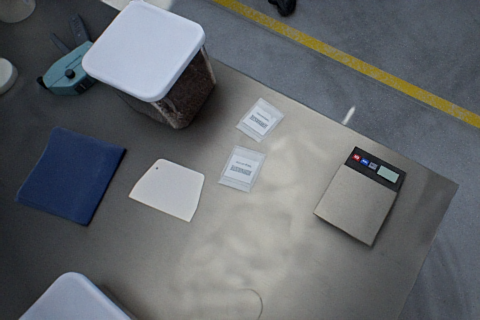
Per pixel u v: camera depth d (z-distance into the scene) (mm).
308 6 2228
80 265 822
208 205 875
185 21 837
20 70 1008
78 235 847
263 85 995
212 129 947
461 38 2150
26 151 921
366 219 831
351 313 793
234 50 2109
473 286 1660
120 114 960
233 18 2191
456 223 1761
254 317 789
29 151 921
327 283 815
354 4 2236
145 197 879
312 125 953
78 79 950
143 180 894
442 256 1706
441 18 2201
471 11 2222
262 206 875
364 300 803
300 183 896
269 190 889
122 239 845
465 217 1772
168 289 807
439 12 2217
